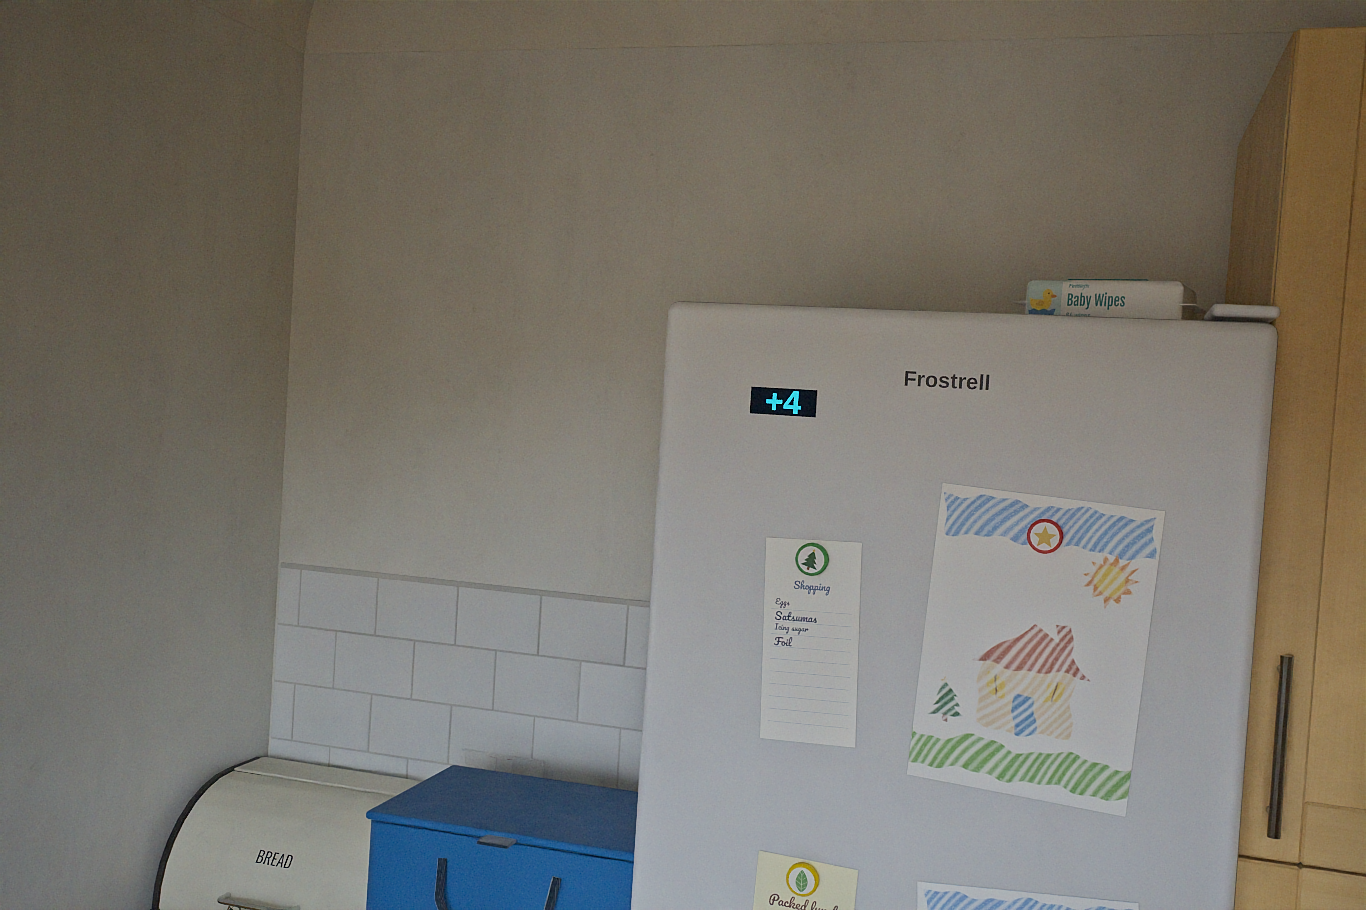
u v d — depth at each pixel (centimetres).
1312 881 133.9
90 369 190.5
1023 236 199.1
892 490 137.6
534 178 222.1
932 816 136.9
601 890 160.9
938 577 136.2
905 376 136.9
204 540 217.5
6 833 182.0
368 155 231.1
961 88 201.4
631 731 217.9
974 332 134.9
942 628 136.2
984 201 200.7
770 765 141.9
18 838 184.2
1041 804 133.7
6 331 175.7
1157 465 130.0
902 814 137.8
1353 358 132.5
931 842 137.0
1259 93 189.3
